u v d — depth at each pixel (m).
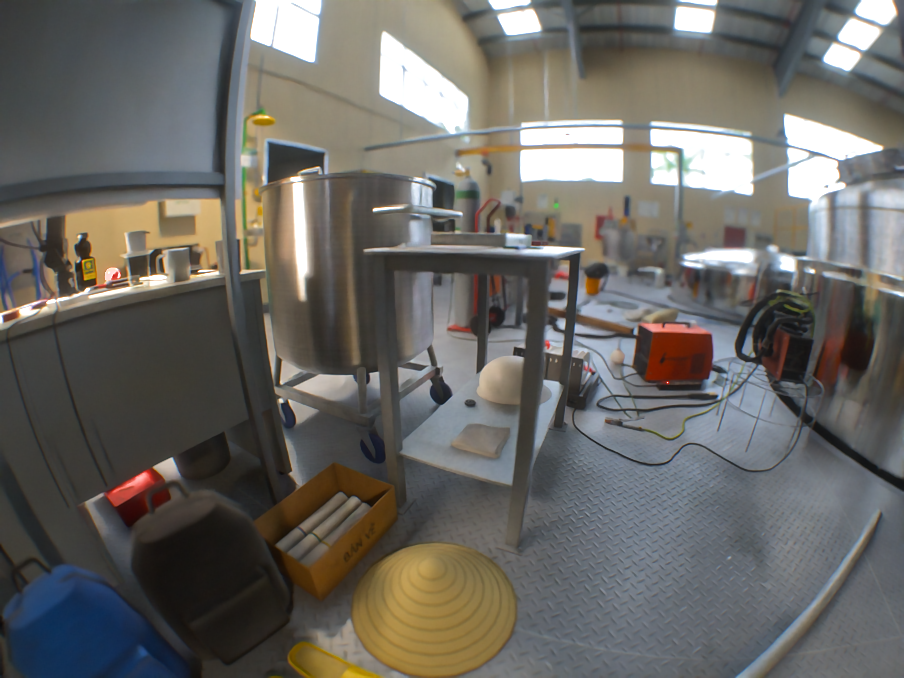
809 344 1.071
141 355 0.657
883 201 0.758
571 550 0.858
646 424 1.511
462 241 0.981
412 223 1.219
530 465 0.800
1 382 0.309
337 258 1.102
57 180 0.333
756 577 0.609
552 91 8.597
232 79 0.623
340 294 1.135
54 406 0.440
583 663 0.523
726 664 0.403
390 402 0.934
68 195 0.376
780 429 1.305
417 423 1.581
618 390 1.895
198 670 0.408
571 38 6.042
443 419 1.188
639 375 2.102
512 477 0.881
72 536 0.427
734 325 3.454
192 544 0.443
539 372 0.730
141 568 0.367
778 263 3.250
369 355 1.221
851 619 0.299
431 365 1.720
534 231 5.295
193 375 0.799
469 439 1.031
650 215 8.421
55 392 0.445
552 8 6.233
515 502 0.839
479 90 8.740
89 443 0.498
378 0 4.455
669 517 0.927
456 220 2.914
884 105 3.468
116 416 0.594
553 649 0.570
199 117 0.603
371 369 1.267
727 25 4.887
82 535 0.455
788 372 1.143
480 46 8.414
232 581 0.493
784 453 1.117
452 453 0.993
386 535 0.928
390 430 0.961
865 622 0.259
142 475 1.004
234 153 0.693
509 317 3.686
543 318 0.698
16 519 0.287
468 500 1.087
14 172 0.245
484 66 8.847
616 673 0.480
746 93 6.160
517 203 9.961
